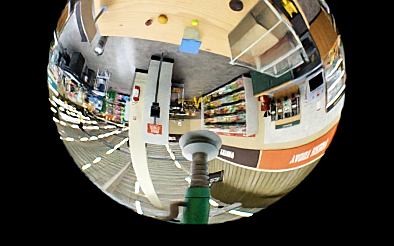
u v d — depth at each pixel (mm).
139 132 2306
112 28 492
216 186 3010
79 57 1599
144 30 572
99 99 3301
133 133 2224
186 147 85
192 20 529
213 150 84
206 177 53
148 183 1544
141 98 2675
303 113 1274
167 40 677
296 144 1062
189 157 87
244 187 1646
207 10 465
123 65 2707
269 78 2099
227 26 558
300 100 1474
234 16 484
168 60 2368
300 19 320
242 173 2305
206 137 93
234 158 2984
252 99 2878
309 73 996
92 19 214
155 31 592
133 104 2449
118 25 485
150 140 1655
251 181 1642
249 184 1606
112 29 500
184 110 6213
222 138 4109
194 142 84
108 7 325
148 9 434
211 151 84
